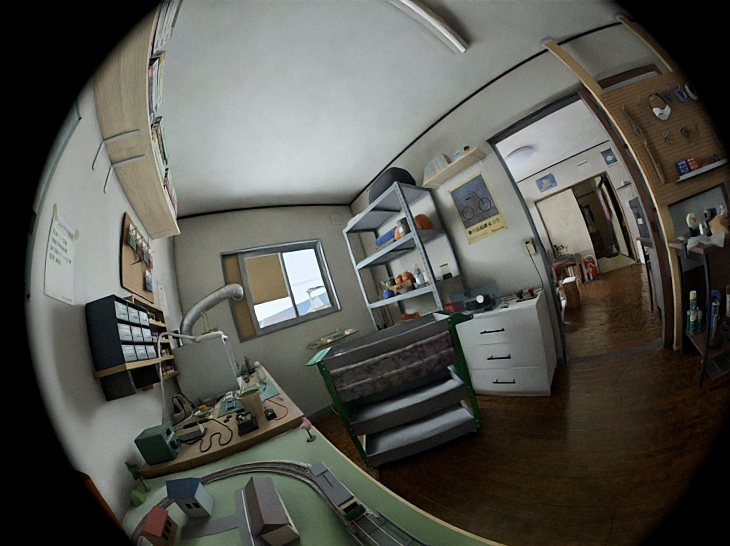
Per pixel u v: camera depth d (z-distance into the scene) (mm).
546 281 1270
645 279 1478
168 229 815
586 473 379
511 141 2057
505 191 1340
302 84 836
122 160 262
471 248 1672
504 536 317
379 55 774
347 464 299
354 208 2706
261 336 1724
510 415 1033
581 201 4188
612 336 1121
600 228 3948
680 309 437
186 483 139
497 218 1444
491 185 1405
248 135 1036
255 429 449
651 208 562
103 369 172
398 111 1335
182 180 1024
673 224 446
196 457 283
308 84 853
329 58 712
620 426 450
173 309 1074
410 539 122
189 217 1437
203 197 1350
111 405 166
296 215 2234
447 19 521
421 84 1081
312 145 1435
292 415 523
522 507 412
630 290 1546
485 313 1275
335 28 517
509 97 1037
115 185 295
